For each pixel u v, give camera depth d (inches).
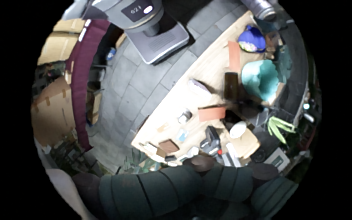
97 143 76.09
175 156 20.64
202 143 17.13
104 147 75.84
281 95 34.76
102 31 12.87
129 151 68.42
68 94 13.85
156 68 38.97
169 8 23.62
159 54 26.74
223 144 18.26
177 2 21.08
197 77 12.76
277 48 6.02
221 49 10.45
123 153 72.27
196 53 34.85
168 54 30.36
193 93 13.84
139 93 44.62
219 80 12.61
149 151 20.69
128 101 46.97
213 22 25.98
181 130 16.88
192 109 14.97
